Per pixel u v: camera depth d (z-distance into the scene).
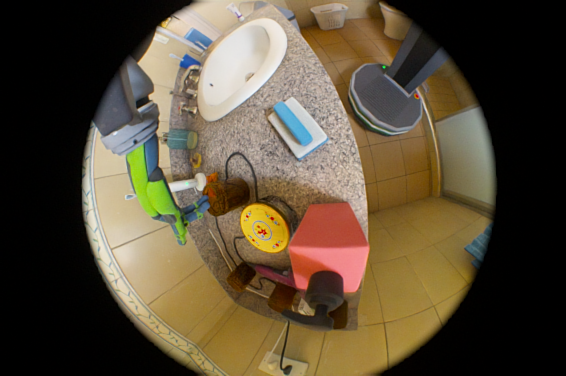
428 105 0.386
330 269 0.083
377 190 0.848
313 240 0.101
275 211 0.180
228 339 0.151
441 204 0.428
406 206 0.707
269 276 0.253
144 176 0.054
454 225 0.215
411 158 0.665
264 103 0.208
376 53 0.488
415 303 0.112
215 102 0.305
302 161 0.206
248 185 0.259
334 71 0.734
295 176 0.216
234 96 0.218
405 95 0.401
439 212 0.388
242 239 0.309
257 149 0.233
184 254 0.261
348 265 0.078
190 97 0.281
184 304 0.165
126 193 0.121
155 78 0.139
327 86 0.159
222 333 0.171
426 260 0.223
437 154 0.465
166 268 0.181
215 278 0.321
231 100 0.223
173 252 0.227
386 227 0.609
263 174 0.239
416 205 0.635
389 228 0.584
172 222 0.091
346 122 0.165
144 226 0.162
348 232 0.101
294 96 0.185
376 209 0.873
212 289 0.295
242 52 0.280
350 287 0.083
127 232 0.103
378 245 0.498
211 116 0.256
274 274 0.249
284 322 0.240
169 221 0.089
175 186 0.231
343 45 0.586
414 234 0.405
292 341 0.162
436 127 0.395
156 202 0.070
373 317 0.163
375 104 0.520
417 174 0.661
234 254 0.349
